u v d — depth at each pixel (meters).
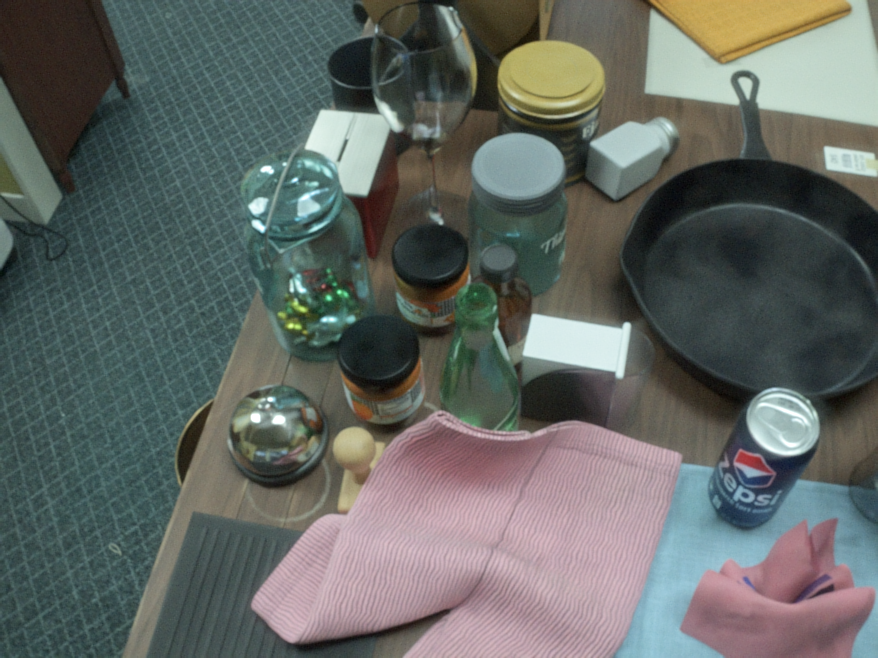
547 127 0.812
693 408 0.732
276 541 0.684
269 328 0.804
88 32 2.202
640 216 0.793
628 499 0.681
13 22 1.891
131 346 1.976
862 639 0.611
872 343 0.749
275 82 2.461
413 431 0.656
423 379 0.727
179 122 2.395
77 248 2.157
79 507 1.756
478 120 0.942
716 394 0.738
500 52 0.934
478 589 0.630
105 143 2.371
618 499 0.682
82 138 2.391
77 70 2.186
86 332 2.007
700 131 0.916
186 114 2.412
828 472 0.690
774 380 0.736
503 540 0.665
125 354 1.965
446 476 0.688
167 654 0.637
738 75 0.877
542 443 0.677
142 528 1.724
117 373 1.937
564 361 0.659
